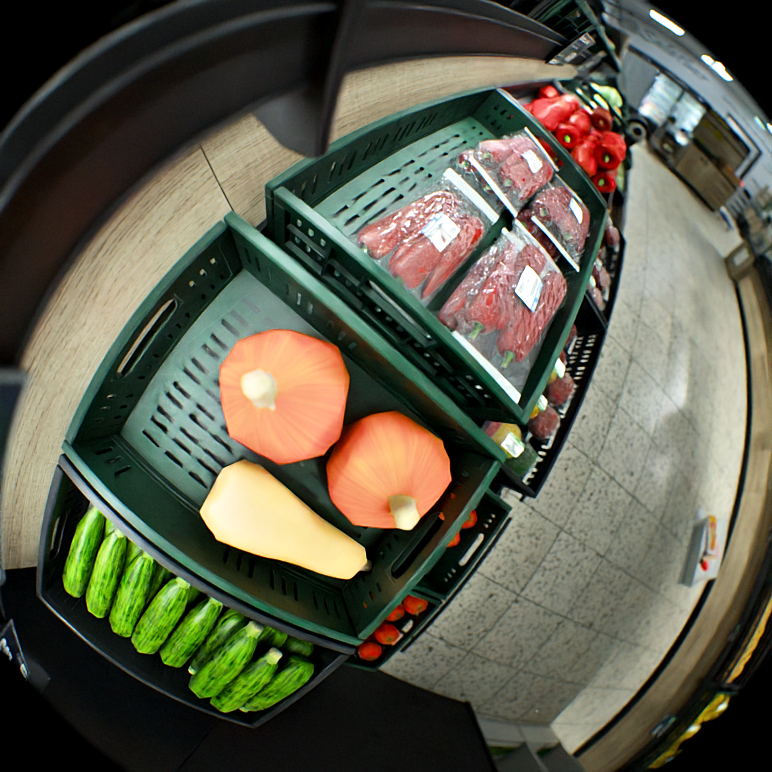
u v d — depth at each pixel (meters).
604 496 0.895
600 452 0.942
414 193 0.393
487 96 0.376
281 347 0.241
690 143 1.311
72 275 0.132
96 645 0.119
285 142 0.122
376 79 0.247
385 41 0.069
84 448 0.173
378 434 0.286
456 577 0.603
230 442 0.308
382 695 0.566
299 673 0.216
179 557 0.190
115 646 0.149
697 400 1.009
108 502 0.173
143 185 0.057
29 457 0.132
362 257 0.253
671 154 1.925
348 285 0.336
